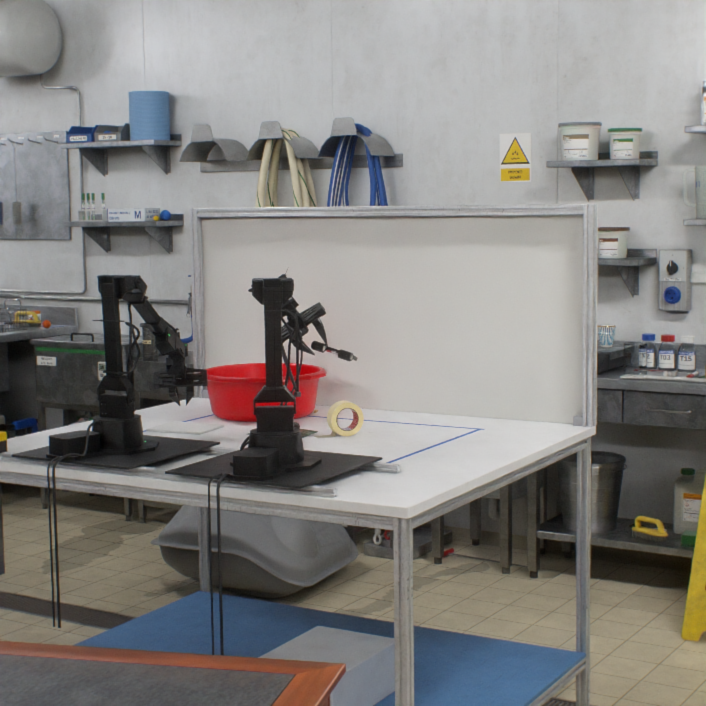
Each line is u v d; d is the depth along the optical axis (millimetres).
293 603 5273
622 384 5250
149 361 6480
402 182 6213
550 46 5771
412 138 6163
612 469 5463
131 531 6462
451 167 6075
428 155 6129
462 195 6060
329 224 4305
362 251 4255
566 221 3910
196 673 2299
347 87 6314
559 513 5971
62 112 7253
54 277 7405
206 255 4555
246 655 3991
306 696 2184
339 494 3061
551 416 3995
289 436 3229
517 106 5878
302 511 3077
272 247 4421
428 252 4141
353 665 3493
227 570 5206
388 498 3013
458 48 5997
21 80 7384
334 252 4306
